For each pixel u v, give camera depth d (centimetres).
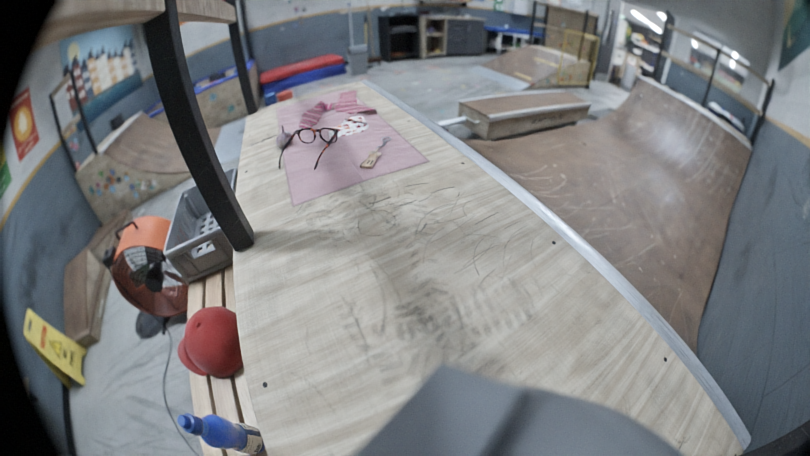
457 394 11.8
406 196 54.4
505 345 33.0
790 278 26.0
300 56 402.6
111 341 70.7
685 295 97.5
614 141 221.1
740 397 23.9
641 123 240.9
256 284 38.3
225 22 55.6
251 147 72.9
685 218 143.3
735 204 147.7
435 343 33.4
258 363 29.2
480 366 31.1
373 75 387.1
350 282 39.8
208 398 41.1
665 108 229.3
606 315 35.2
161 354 79.1
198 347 41.3
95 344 62.7
